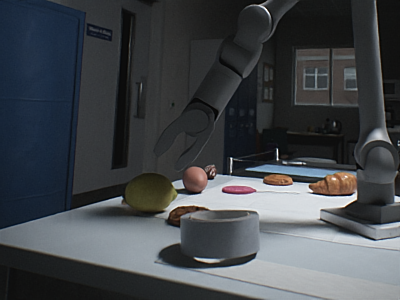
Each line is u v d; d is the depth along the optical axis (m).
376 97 0.754
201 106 0.788
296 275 0.507
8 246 0.586
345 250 0.607
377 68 0.763
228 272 0.509
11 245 0.586
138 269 0.512
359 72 0.772
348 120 6.768
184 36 4.420
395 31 6.651
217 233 0.534
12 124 1.829
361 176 0.733
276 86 7.298
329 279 0.498
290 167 1.493
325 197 0.981
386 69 6.636
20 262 0.574
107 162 3.440
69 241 0.609
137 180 0.777
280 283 0.482
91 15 3.292
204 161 4.290
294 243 0.632
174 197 0.797
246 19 0.794
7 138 1.803
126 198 0.771
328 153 6.828
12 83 1.831
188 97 4.447
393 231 0.674
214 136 4.280
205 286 0.470
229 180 1.182
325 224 0.743
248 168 1.404
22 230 0.655
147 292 0.494
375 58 0.764
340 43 6.960
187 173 0.986
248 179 1.209
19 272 0.613
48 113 1.975
